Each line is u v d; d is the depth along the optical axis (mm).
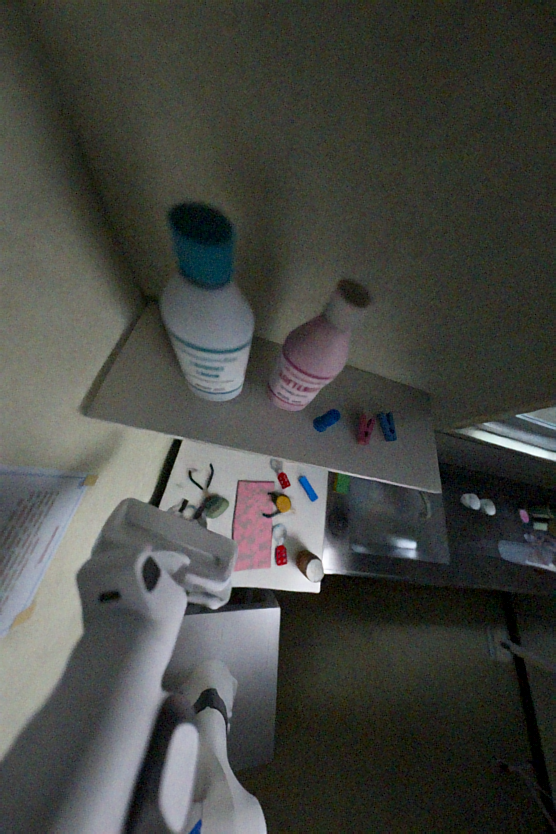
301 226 236
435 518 1062
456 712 1474
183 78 161
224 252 141
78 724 136
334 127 171
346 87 154
